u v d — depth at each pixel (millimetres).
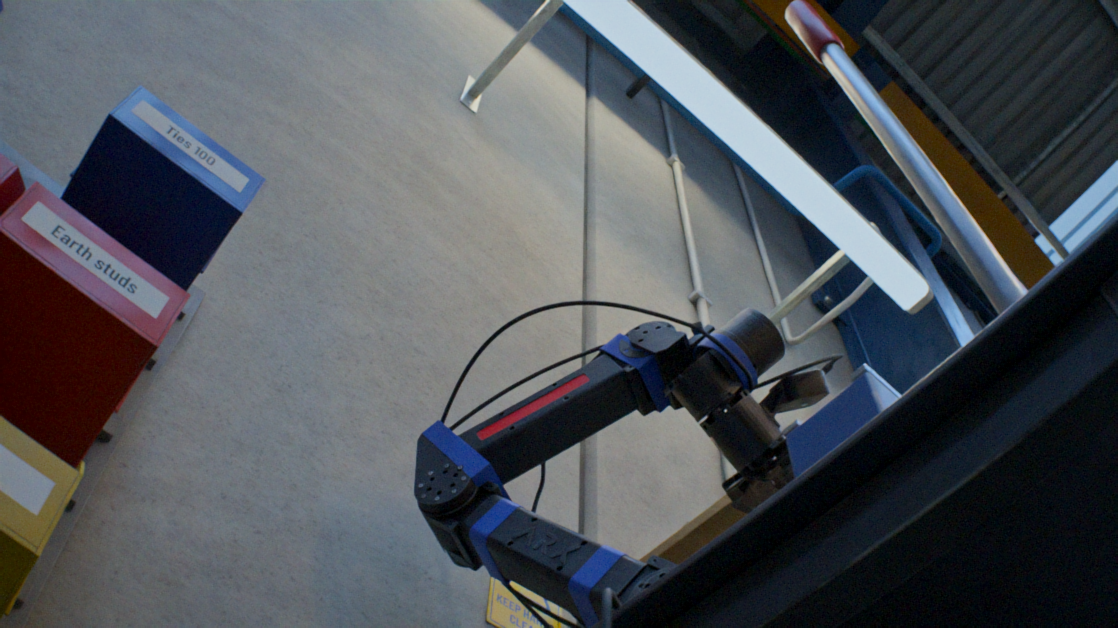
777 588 462
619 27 1813
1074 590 502
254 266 1117
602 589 733
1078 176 5193
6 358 632
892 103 3972
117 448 807
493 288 1491
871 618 511
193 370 938
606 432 1437
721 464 1635
